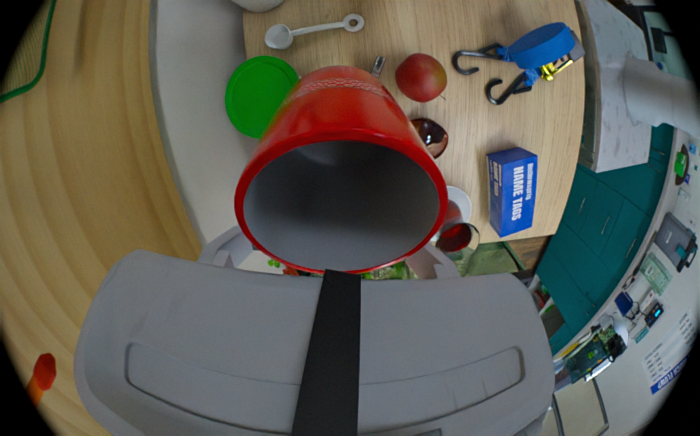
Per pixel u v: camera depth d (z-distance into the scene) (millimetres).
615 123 165
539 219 319
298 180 134
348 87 73
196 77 174
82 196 59
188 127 177
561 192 284
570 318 864
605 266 625
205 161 210
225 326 51
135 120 99
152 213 125
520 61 164
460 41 202
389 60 231
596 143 211
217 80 212
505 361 53
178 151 167
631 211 432
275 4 186
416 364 52
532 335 58
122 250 92
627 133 159
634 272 371
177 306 51
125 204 98
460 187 308
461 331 61
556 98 207
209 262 75
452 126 265
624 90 117
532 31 151
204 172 209
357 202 136
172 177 147
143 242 113
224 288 61
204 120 201
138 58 82
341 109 57
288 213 113
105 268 74
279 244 97
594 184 751
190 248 167
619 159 195
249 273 69
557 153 251
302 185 135
